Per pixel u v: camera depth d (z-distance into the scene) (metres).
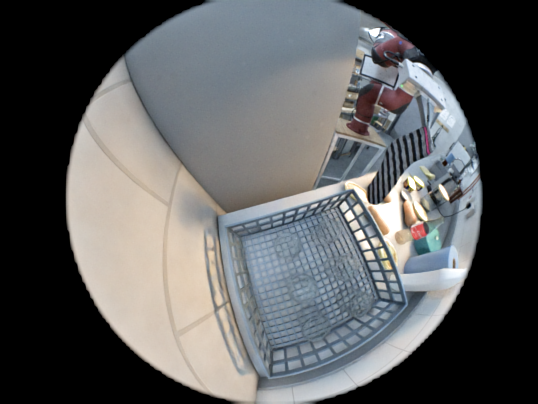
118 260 0.055
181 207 0.216
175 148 0.208
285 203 0.430
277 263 0.324
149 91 0.093
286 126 0.258
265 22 0.064
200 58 0.092
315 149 0.350
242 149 0.279
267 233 0.366
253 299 0.257
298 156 0.358
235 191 0.415
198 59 0.092
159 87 0.098
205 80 0.127
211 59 0.101
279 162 0.358
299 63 0.138
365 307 0.223
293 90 0.185
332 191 0.452
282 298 0.264
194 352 0.068
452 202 0.337
